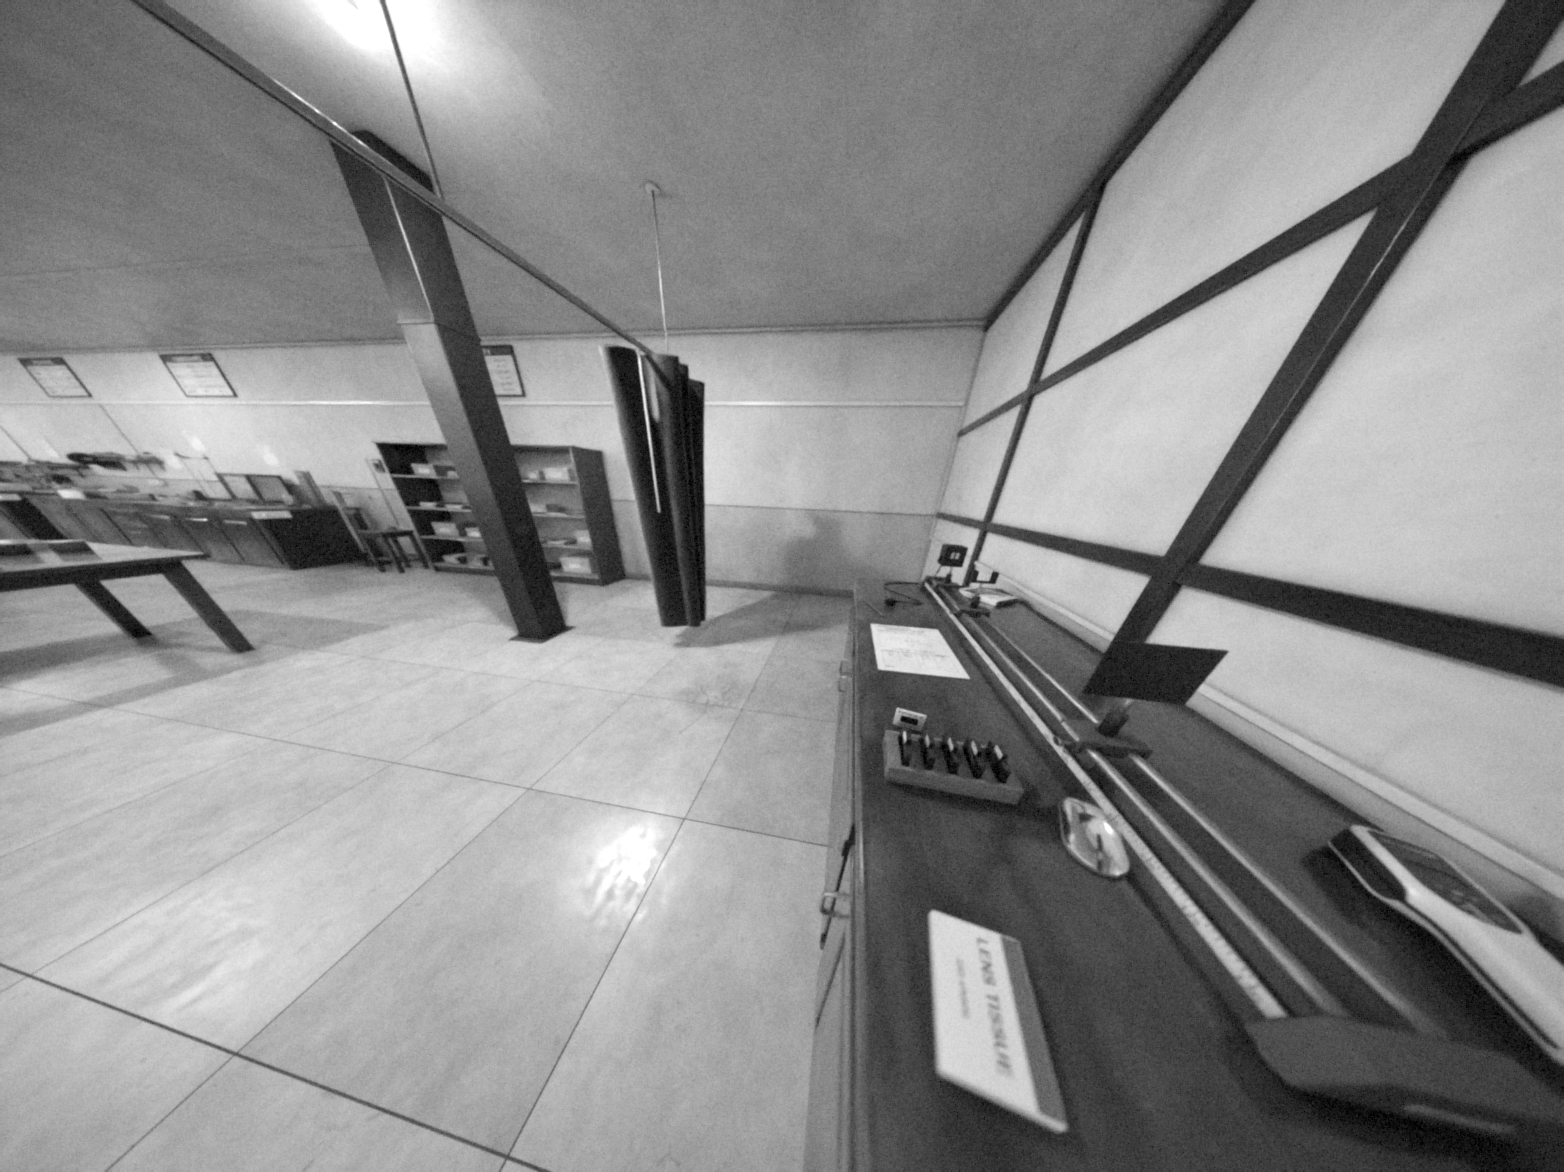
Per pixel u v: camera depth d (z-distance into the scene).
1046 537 1.276
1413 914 0.322
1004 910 0.329
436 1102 0.575
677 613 2.096
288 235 1.788
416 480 3.538
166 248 1.935
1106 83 1.003
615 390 1.467
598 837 1.018
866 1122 0.216
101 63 1.055
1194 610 0.730
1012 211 1.458
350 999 0.684
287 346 3.306
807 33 0.920
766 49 0.957
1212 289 0.770
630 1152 0.539
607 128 1.186
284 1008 0.669
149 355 3.611
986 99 1.055
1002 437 1.859
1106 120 1.099
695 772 1.265
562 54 0.987
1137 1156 0.207
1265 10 0.761
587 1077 0.605
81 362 3.799
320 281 2.204
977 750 0.453
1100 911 0.331
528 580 2.104
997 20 0.881
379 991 0.696
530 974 0.729
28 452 4.615
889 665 0.794
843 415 2.771
